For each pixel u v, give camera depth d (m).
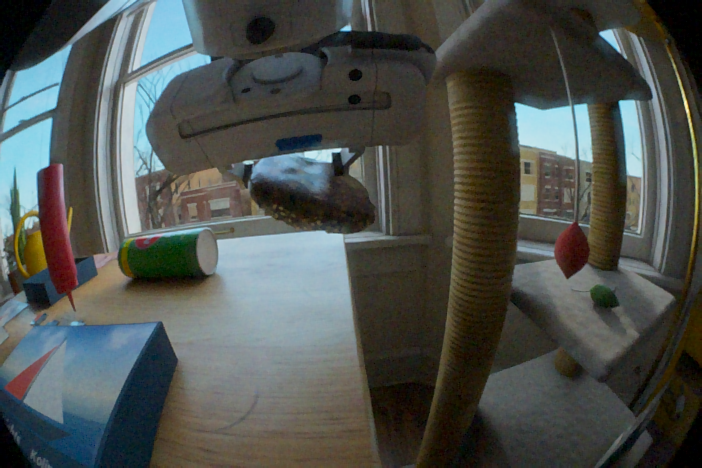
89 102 0.567
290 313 0.233
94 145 0.645
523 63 0.172
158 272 0.309
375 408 0.900
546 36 0.106
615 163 0.257
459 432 0.376
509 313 0.718
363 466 0.088
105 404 0.063
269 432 0.108
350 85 0.135
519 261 0.652
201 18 0.062
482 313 0.299
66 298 0.233
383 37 0.116
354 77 0.129
